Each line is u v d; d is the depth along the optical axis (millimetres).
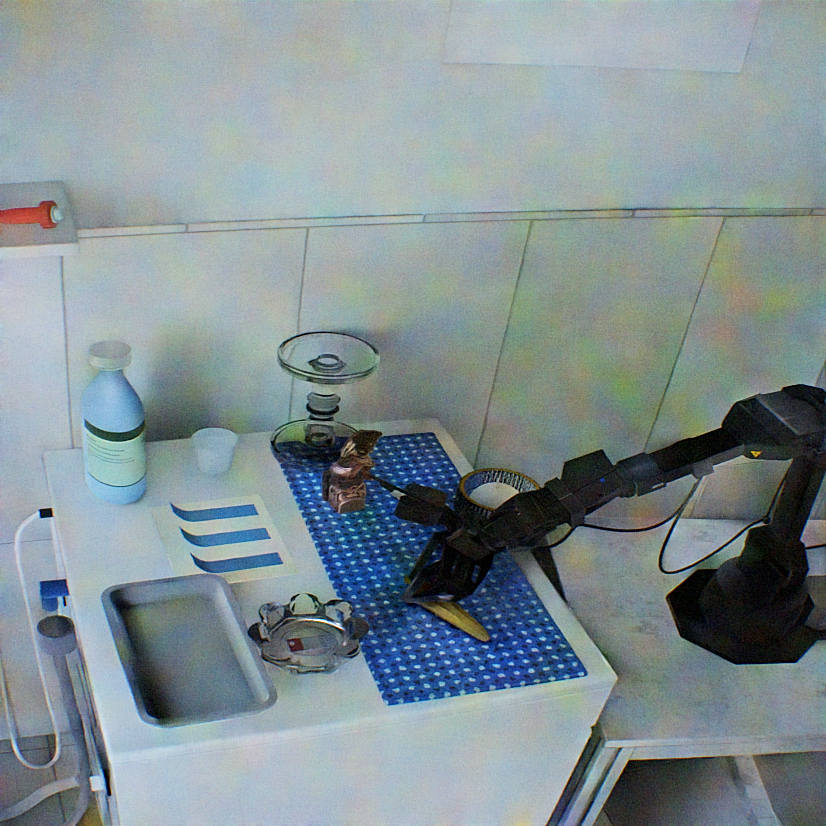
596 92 1517
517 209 1614
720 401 2007
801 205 1758
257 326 1618
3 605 1846
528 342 1783
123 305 1530
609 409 1937
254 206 1492
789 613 1516
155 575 1402
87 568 1399
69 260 1460
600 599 1608
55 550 1711
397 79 1424
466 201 1581
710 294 1825
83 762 1718
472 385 1811
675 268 1766
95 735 1467
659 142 1602
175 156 1410
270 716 1226
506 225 1622
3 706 2021
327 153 1470
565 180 1603
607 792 1466
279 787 1285
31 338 1522
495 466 1951
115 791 1206
